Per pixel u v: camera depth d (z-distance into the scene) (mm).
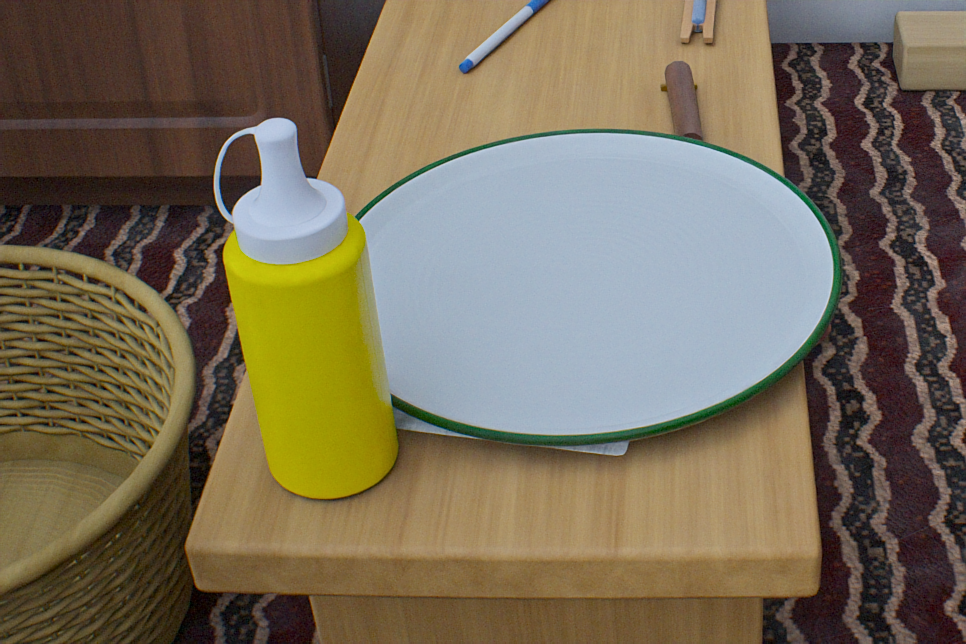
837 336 1284
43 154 1358
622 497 692
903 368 1248
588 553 662
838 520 1096
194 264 1363
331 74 1360
